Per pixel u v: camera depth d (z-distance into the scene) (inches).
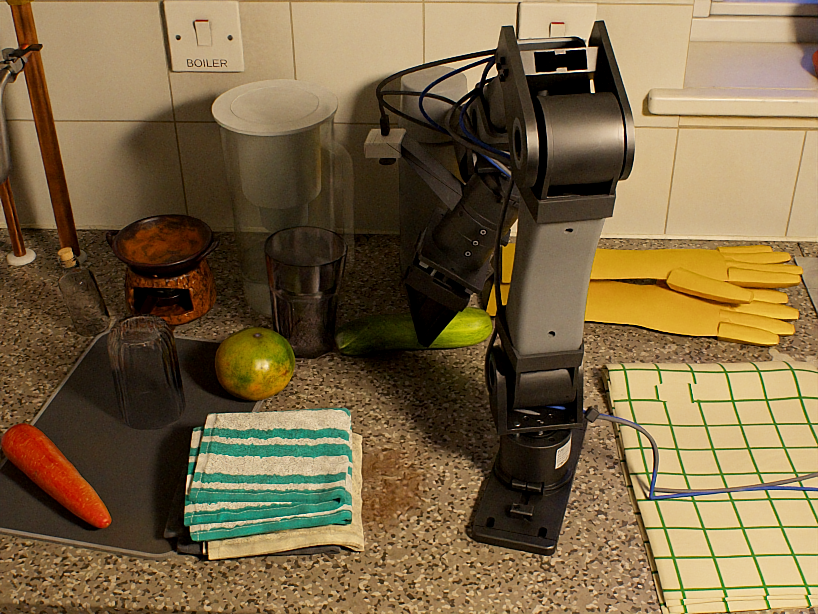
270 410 45.71
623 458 43.07
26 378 47.56
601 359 48.23
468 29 50.81
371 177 55.28
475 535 39.57
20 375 47.73
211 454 40.67
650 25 50.28
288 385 47.01
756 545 39.06
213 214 56.90
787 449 43.12
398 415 45.37
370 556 39.22
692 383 45.81
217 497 39.04
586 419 44.41
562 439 40.21
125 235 50.04
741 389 45.69
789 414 44.77
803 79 52.63
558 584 38.09
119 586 38.20
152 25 51.43
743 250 52.96
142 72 52.75
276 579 38.40
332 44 51.53
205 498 39.01
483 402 45.98
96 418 45.15
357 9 50.54
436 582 38.23
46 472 40.73
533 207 33.16
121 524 40.35
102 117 54.16
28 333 50.21
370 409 45.69
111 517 40.64
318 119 46.02
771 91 51.55
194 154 55.05
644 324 49.59
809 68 53.68
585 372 47.51
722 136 53.12
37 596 37.85
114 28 51.60
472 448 43.72
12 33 51.96
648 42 50.72
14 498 41.47
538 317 37.16
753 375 46.06
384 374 47.55
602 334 49.70
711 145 53.41
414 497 41.56
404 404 45.93
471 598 37.64
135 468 42.74
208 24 50.73
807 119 52.75
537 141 31.24
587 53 33.12
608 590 37.85
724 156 53.70
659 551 38.82
